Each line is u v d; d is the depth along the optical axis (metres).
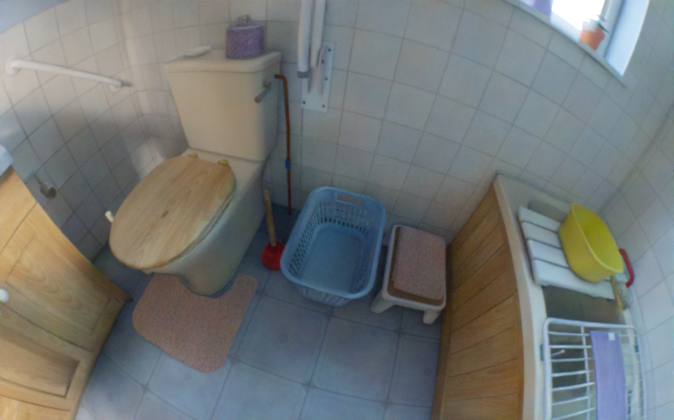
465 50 0.556
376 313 0.973
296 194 1.212
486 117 0.687
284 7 0.585
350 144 0.928
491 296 0.664
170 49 0.738
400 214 1.130
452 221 1.072
